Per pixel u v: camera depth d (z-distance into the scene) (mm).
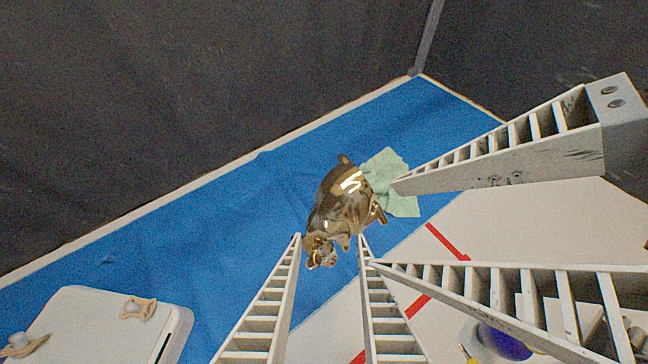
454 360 417
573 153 102
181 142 558
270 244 540
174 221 576
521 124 121
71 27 338
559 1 533
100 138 446
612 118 89
